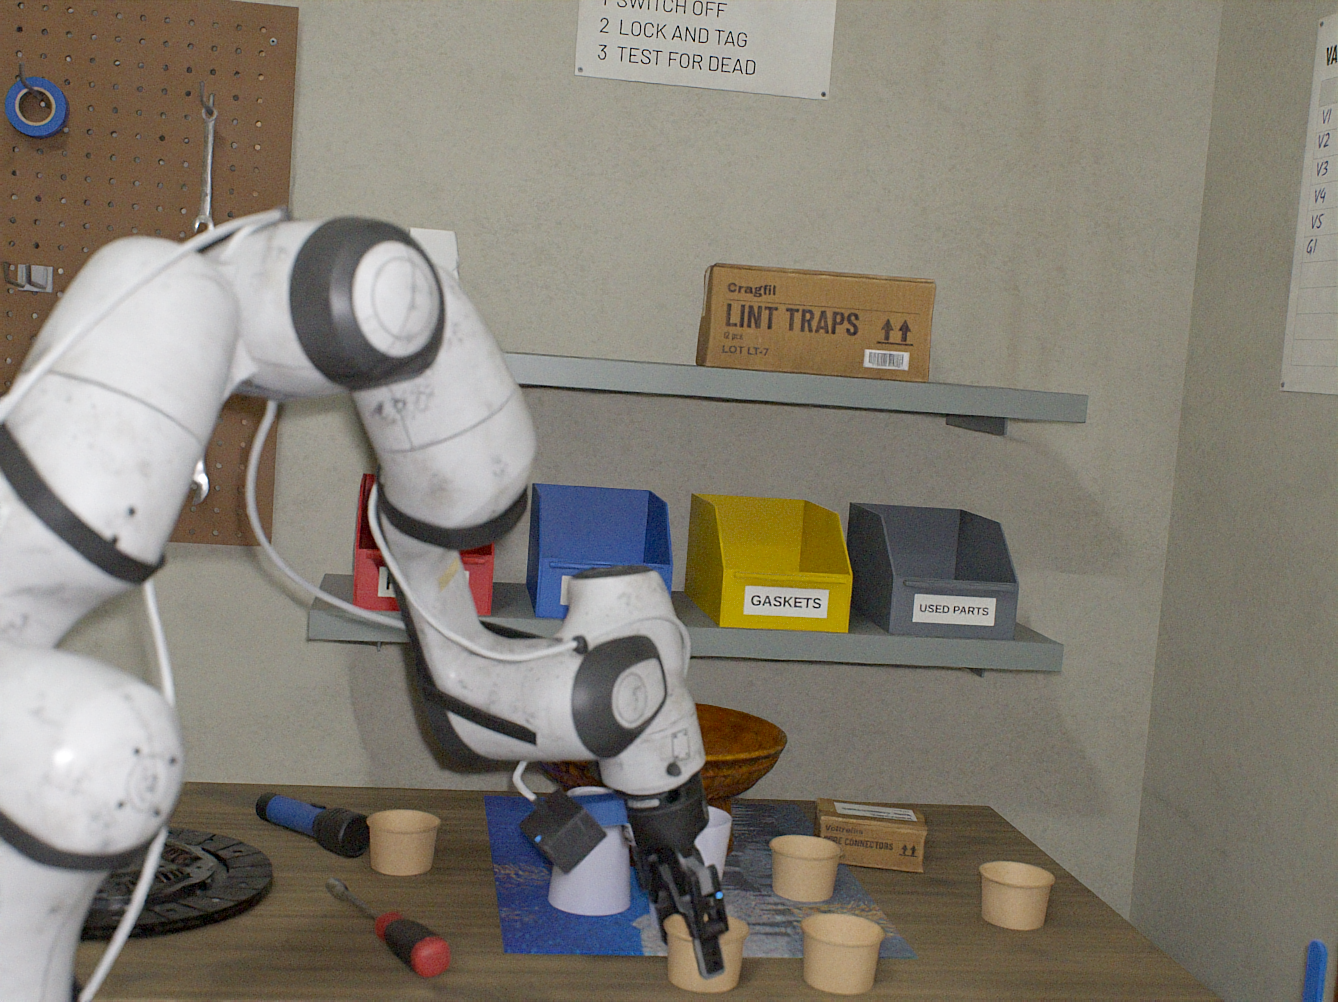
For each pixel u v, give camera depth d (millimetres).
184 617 1838
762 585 1688
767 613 1692
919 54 1899
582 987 1342
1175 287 1976
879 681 1970
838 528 1758
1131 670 2018
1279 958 1701
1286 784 1707
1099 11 1926
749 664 1943
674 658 1295
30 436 862
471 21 1818
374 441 1109
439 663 1243
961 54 1906
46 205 1748
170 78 1754
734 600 1685
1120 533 1998
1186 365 1986
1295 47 1776
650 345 1886
